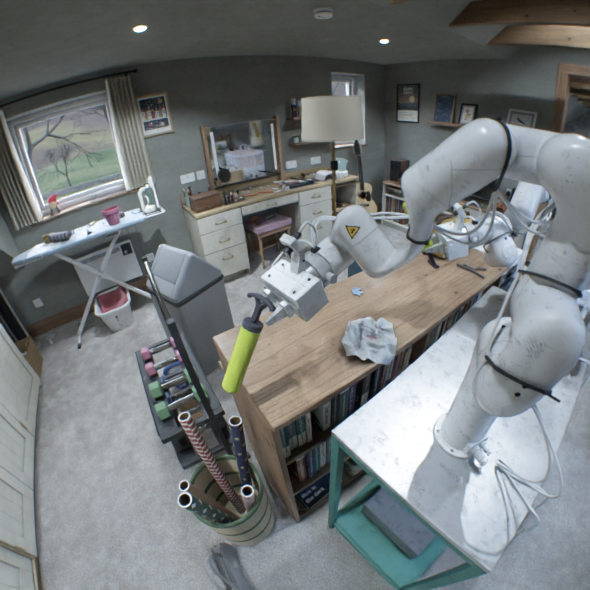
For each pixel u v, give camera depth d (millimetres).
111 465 1386
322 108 1439
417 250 455
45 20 727
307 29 1716
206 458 961
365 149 3741
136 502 1222
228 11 1229
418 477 516
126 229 2586
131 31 1203
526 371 307
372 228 503
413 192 392
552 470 1129
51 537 996
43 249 1849
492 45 1757
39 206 2155
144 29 1221
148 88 2108
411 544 843
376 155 3894
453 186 353
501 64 2132
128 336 2345
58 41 983
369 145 3745
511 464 496
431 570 904
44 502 1146
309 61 2750
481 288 992
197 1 1028
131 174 2337
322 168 3494
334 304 975
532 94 2039
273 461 846
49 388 1857
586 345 724
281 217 3077
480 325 867
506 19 1171
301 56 2677
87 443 1494
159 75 2100
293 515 1098
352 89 3381
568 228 268
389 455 566
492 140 291
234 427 850
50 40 931
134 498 1239
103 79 1865
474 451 508
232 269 2885
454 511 446
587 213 236
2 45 742
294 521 1159
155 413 1157
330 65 2894
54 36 909
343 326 881
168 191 2659
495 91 2329
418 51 2335
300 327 892
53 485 1240
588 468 1068
